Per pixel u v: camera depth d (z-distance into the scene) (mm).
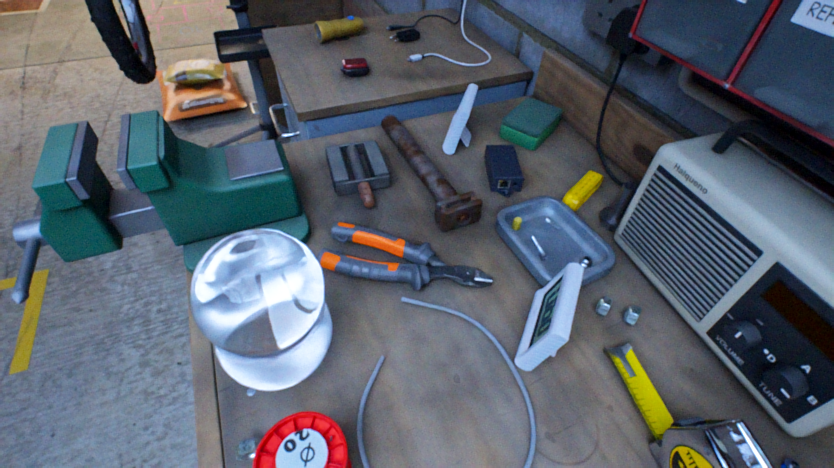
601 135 653
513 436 364
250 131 1750
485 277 475
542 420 374
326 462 290
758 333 363
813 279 318
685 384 402
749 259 360
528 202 542
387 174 572
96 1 807
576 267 399
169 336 1396
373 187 575
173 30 3102
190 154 465
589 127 672
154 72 1051
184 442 1174
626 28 513
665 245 442
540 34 755
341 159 587
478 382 396
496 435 364
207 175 457
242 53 1241
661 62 522
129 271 1574
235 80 2614
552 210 552
